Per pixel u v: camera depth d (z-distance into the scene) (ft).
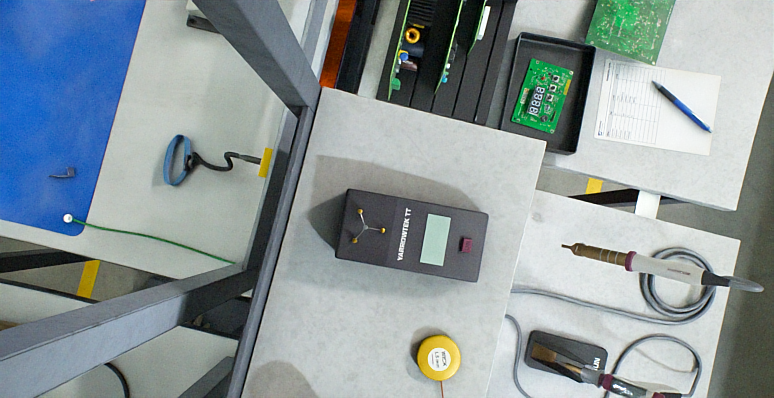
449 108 2.877
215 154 2.913
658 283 2.884
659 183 2.905
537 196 2.903
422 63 2.887
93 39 2.931
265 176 2.530
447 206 1.492
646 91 2.921
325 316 1.576
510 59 2.931
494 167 1.593
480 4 2.854
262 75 1.248
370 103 1.601
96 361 1.244
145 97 2.926
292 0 2.945
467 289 1.579
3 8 2.937
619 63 2.927
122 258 2.892
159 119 2.921
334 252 1.584
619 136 2.912
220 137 2.917
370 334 1.574
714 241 2.893
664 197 3.334
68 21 2.935
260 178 2.908
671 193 2.903
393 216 1.470
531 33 2.854
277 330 1.575
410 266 1.472
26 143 2.910
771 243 5.836
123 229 2.898
